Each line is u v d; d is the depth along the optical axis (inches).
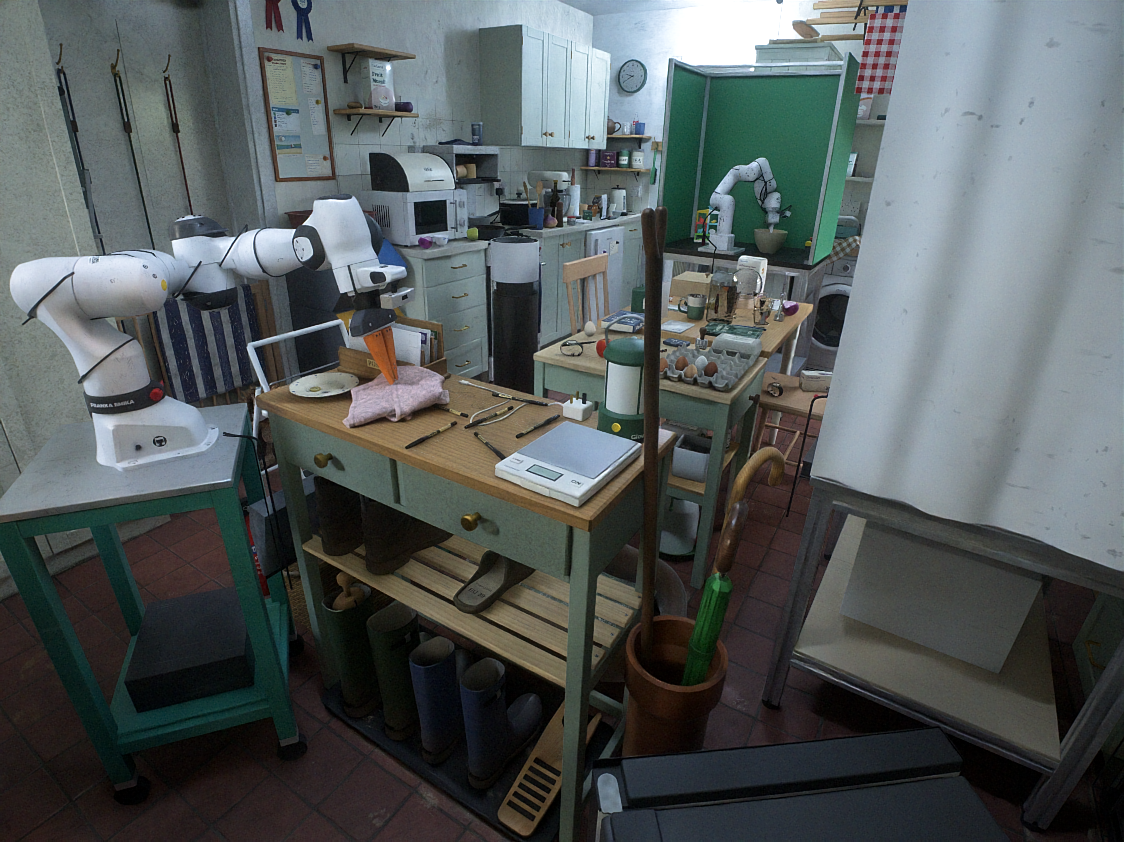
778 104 129.67
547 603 48.00
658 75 181.26
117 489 40.13
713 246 126.51
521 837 48.87
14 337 67.06
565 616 46.69
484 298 134.33
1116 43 30.59
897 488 46.12
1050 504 40.43
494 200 165.03
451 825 49.79
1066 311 36.38
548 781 51.99
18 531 37.56
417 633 54.44
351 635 54.77
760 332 87.91
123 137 93.27
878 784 29.83
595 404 97.38
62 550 76.48
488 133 152.69
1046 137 33.76
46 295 37.93
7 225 63.96
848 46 143.17
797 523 93.99
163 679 48.51
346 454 44.49
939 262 39.19
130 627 57.06
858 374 45.23
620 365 39.79
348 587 54.65
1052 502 40.31
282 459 50.52
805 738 58.43
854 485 47.78
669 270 206.56
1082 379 37.10
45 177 65.96
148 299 39.97
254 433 84.87
